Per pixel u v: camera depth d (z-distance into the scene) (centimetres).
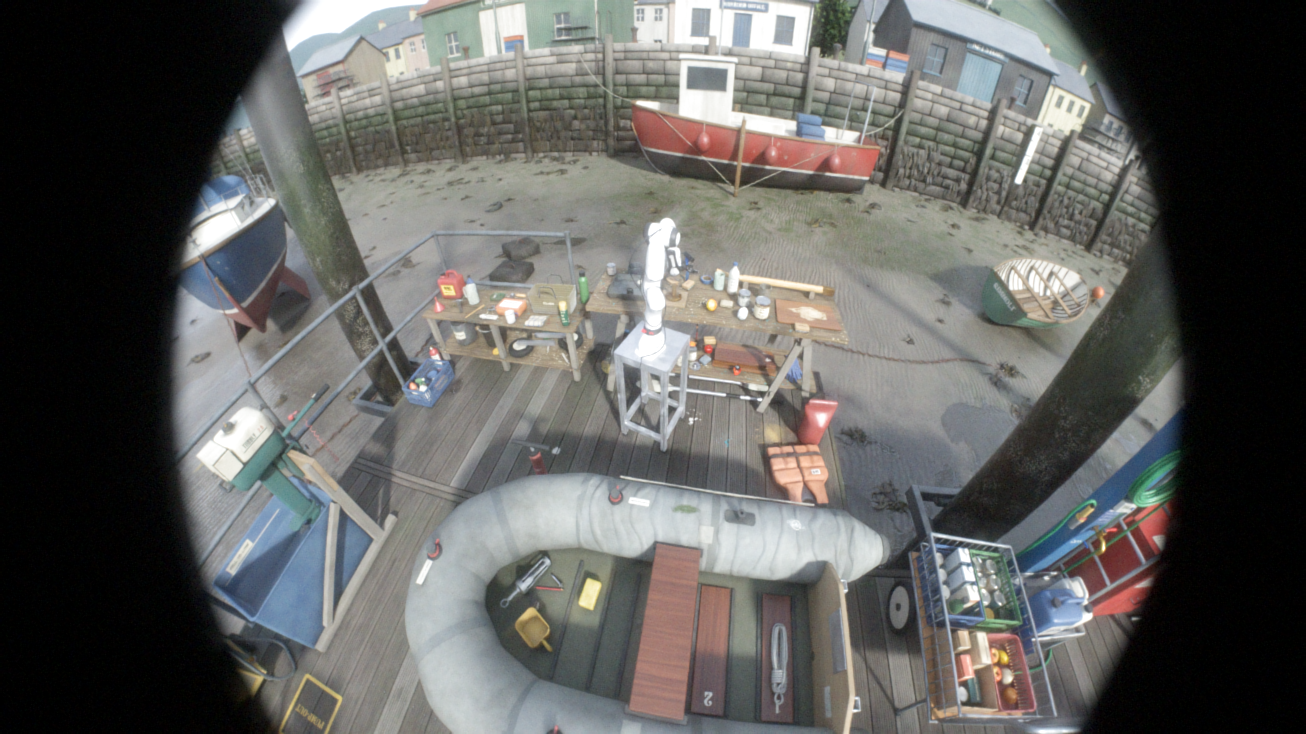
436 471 238.8
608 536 159.1
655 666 118.9
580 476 173.9
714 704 130.1
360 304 227.0
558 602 158.4
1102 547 118.8
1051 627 127.1
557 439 267.0
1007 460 171.1
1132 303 99.7
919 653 164.4
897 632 164.0
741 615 158.1
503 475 241.4
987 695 112.2
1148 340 94.9
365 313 232.4
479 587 137.3
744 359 292.9
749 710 129.2
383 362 275.0
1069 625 125.7
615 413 288.3
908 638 170.8
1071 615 124.1
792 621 155.0
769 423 286.6
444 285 300.6
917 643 168.3
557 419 281.1
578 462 253.3
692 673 139.8
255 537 141.9
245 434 119.1
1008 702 112.4
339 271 217.5
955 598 145.3
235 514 137.4
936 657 128.1
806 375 262.3
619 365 226.9
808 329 235.7
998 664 127.1
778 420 289.2
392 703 135.3
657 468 252.9
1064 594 132.1
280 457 142.9
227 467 109.7
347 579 170.4
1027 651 120.4
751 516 159.4
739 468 255.2
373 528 187.2
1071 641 153.3
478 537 142.9
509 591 159.6
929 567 153.1
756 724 111.7
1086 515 125.1
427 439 258.5
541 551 175.8
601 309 250.4
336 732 118.6
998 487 176.3
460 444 257.6
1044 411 147.4
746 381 281.3
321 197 188.5
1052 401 142.8
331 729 118.8
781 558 151.7
